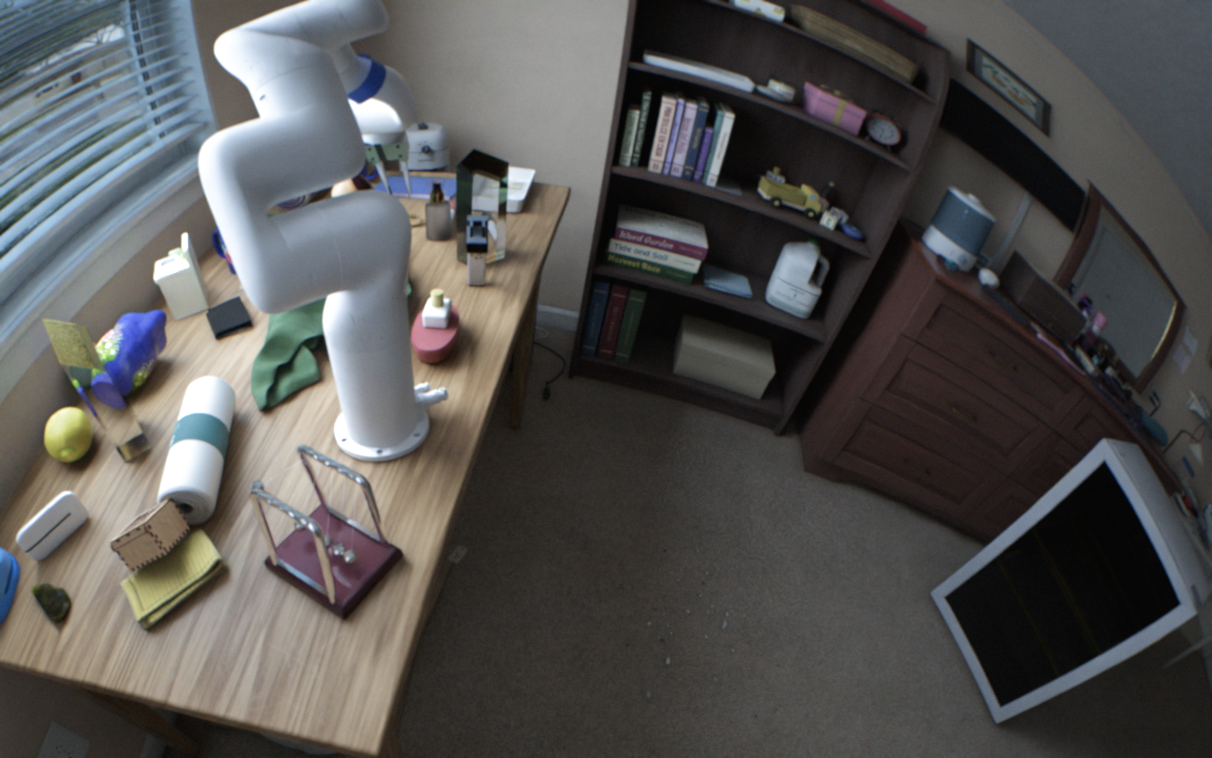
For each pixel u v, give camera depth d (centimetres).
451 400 69.5
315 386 70.6
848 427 137.8
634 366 162.4
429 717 137.5
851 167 84.5
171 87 51.7
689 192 115.3
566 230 141.8
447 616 145.0
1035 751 136.6
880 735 137.3
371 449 65.6
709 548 152.3
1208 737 140.7
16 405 63.6
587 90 91.8
